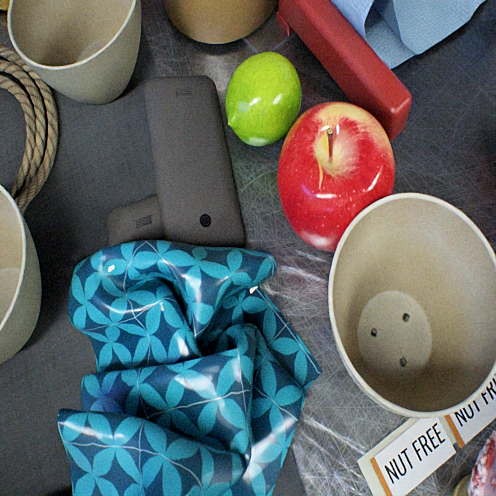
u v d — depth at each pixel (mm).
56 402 334
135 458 255
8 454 326
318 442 317
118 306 299
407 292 335
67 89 353
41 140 389
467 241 286
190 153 360
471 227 278
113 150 390
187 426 282
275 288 349
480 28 403
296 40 411
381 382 317
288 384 311
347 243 288
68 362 342
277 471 308
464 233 285
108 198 377
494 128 374
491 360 261
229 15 386
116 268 308
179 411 281
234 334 302
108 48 333
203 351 313
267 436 307
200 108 377
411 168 369
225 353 276
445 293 315
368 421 318
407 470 306
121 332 311
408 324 330
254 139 355
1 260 357
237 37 406
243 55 411
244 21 396
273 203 369
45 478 320
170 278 312
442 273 312
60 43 400
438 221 294
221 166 362
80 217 375
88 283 302
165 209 342
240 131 353
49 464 322
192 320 297
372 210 287
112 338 318
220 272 296
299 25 382
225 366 274
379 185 298
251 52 411
